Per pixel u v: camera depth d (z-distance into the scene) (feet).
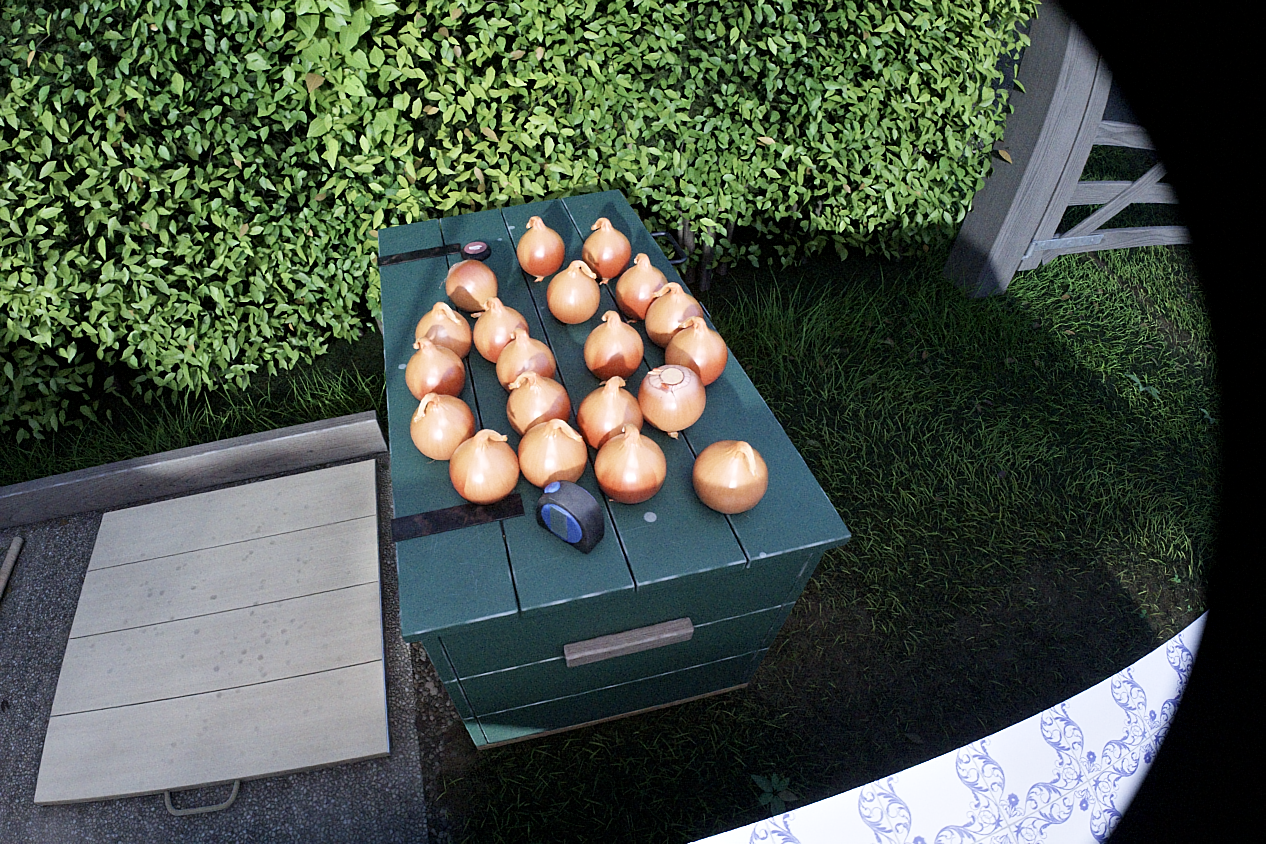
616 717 3.240
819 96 4.297
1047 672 3.371
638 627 2.391
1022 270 6.163
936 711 3.320
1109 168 7.891
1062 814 0.937
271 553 4.323
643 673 2.801
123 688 3.687
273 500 4.653
